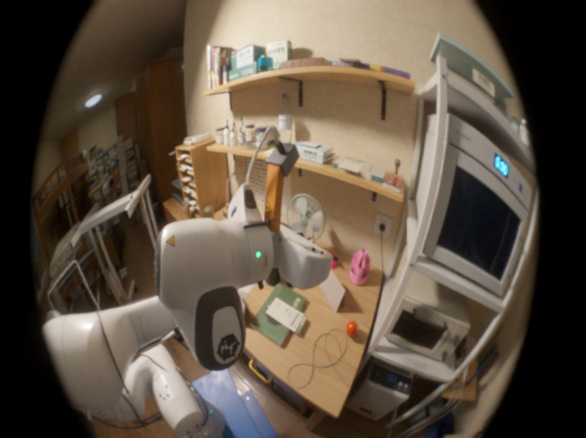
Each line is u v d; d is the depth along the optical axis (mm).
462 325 294
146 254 2063
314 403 421
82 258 1181
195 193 1198
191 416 235
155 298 231
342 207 872
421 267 341
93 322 90
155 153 2133
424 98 408
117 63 1200
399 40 403
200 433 357
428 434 417
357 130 690
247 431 449
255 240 250
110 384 74
